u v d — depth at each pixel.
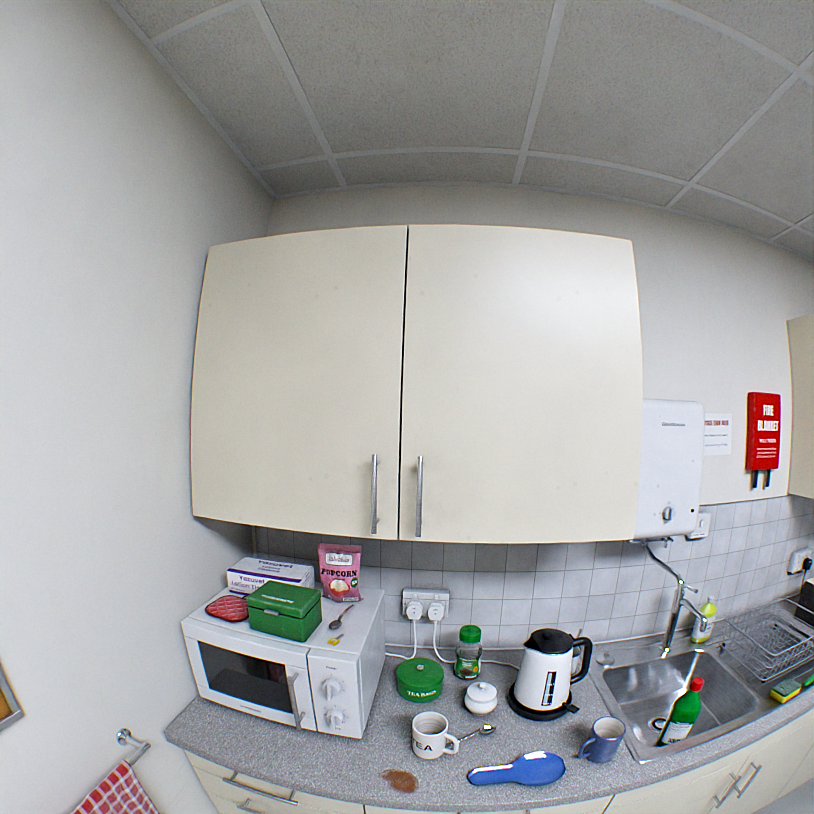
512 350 0.741
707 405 1.020
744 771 0.429
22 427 0.337
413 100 0.701
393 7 0.409
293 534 1.101
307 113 0.720
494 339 0.744
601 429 0.727
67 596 0.387
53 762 0.193
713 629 0.938
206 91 0.560
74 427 0.456
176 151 0.596
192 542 0.803
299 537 1.099
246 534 1.086
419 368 0.754
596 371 0.728
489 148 0.879
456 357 0.749
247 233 1.001
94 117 0.326
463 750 0.616
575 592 1.038
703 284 1.022
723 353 1.016
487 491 0.742
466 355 0.748
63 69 0.200
